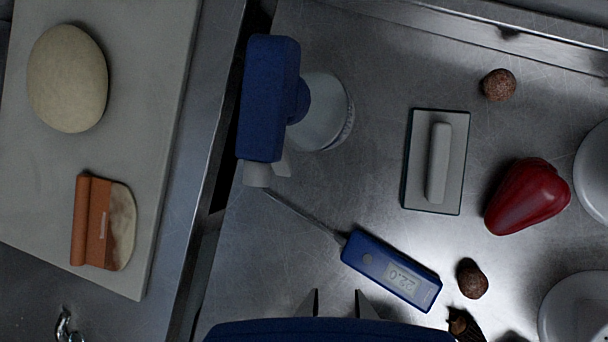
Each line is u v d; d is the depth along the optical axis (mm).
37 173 545
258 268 468
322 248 446
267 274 465
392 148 419
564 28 311
